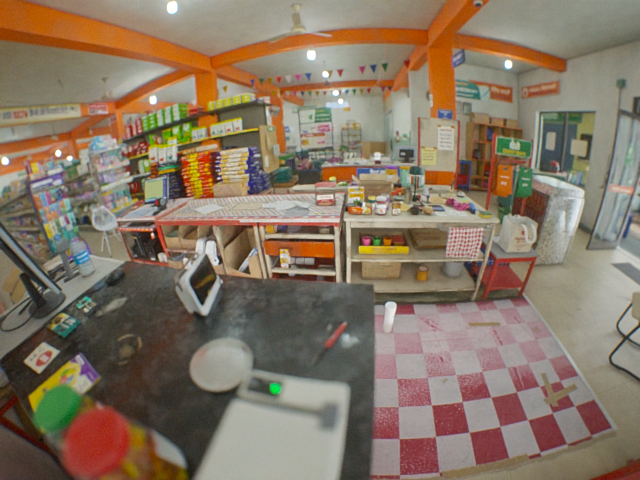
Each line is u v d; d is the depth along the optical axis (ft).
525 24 5.611
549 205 5.483
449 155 6.419
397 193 6.715
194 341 1.575
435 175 10.956
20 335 1.192
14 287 4.311
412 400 3.392
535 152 12.711
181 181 8.724
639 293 2.215
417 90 15.298
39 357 1.028
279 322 1.796
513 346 3.840
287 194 7.264
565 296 4.628
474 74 13.534
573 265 5.829
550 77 8.902
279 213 5.915
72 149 16.817
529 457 1.667
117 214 14.249
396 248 5.712
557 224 5.601
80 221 14.344
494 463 1.837
